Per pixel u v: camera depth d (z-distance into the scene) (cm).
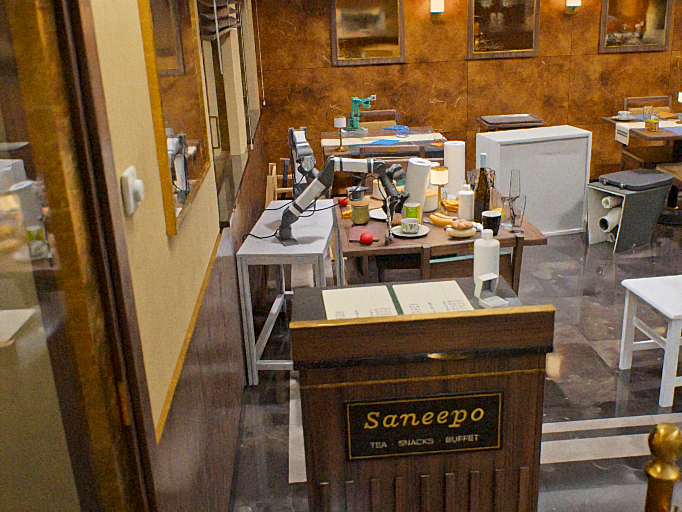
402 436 190.2
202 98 256.7
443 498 198.2
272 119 642.5
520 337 182.1
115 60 147.7
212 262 263.7
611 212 525.2
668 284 345.1
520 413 190.8
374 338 179.8
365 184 481.1
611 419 323.2
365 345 180.2
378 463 193.2
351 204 352.2
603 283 469.2
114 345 135.2
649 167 591.2
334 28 618.3
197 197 246.8
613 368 365.8
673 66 648.0
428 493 196.5
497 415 189.8
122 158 148.7
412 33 625.5
